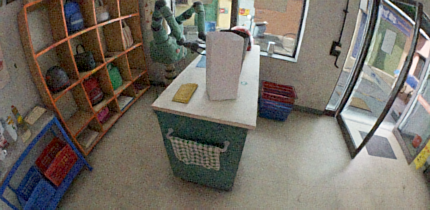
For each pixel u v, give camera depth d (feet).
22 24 1.590
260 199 4.261
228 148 3.091
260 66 6.816
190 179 4.408
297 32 5.757
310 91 6.808
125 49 6.005
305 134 6.350
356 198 3.790
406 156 4.520
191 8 4.466
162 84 8.833
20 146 1.893
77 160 4.193
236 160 3.274
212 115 2.682
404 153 4.761
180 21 5.240
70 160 3.880
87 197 3.736
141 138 5.925
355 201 3.712
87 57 4.324
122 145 5.578
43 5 2.221
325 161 5.210
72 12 3.205
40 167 3.143
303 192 4.330
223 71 2.672
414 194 2.738
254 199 4.268
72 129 4.382
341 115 6.733
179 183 4.620
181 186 4.546
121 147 5.499
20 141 1.997
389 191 3.529
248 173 4.972
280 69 6.631
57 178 3.248
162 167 5.018
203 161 3.144
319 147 5.767
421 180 3.040
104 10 4.499
